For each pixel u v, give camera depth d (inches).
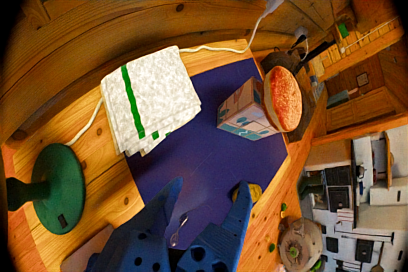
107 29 6.05
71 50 4.95
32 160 4.88
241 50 16.31
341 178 49.77
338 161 51.35
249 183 12.65
